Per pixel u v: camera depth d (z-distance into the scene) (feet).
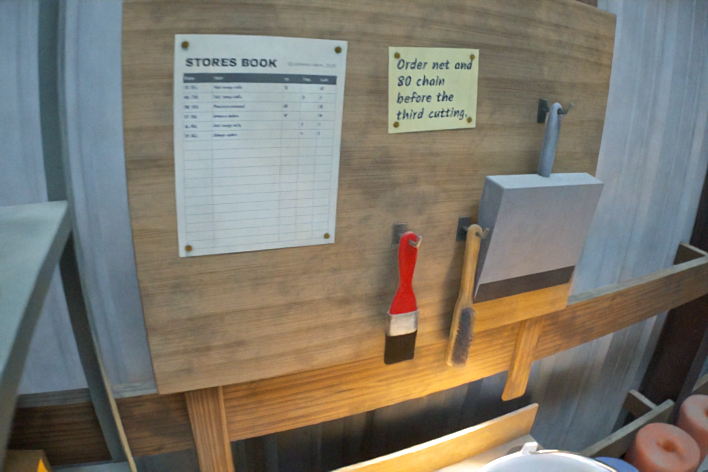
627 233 4.553
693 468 3.812
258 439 3.597
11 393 0.750
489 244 2.430
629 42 3.660
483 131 2.375
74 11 2.070
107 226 2.472
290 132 1.961
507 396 3.403
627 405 5.988
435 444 3.162
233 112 1.831
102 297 2.675
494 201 2.359
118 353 2.794
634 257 4.797
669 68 4.062
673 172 4.607
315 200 2.120
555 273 2.819
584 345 4.928
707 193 5.093
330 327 2.406
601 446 4.882
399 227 2.357
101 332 2.759
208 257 2.004
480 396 4.413
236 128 1.859
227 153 1.880
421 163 2.288
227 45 1.724
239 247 2.045
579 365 5.041
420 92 2.145
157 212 1.842
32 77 2.013
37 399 2.012
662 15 3.745
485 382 4.362
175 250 1.929
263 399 2.531
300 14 1.799
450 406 4.274
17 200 2.186
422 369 2.965
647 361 5.930
